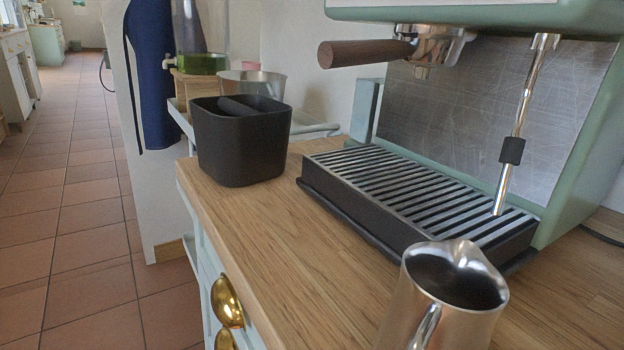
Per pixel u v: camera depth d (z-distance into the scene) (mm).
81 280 1427
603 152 319
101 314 1273
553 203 315
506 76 329
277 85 832
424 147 429
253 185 470
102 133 3184
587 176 321
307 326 254
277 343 243
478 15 228
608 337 264
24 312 1258
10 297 1318
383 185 363
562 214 324
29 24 6406
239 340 443
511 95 328
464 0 231
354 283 301
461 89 372
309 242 354
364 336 249
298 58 1166
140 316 1279
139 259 1576
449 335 173
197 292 1409
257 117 424
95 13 9475
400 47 303
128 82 1205
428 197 343
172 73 1086
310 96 1139
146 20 1083
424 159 434
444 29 293
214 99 509
